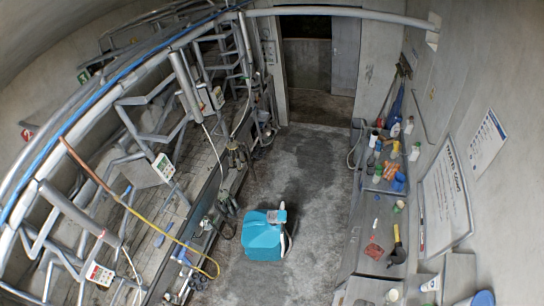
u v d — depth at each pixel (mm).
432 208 1055
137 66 1002
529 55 209
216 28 2218
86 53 1655
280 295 2024
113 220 1984
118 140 2364
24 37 349
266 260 2300
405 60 1858
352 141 3147
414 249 1187
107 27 1784
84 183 1945
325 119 3762
